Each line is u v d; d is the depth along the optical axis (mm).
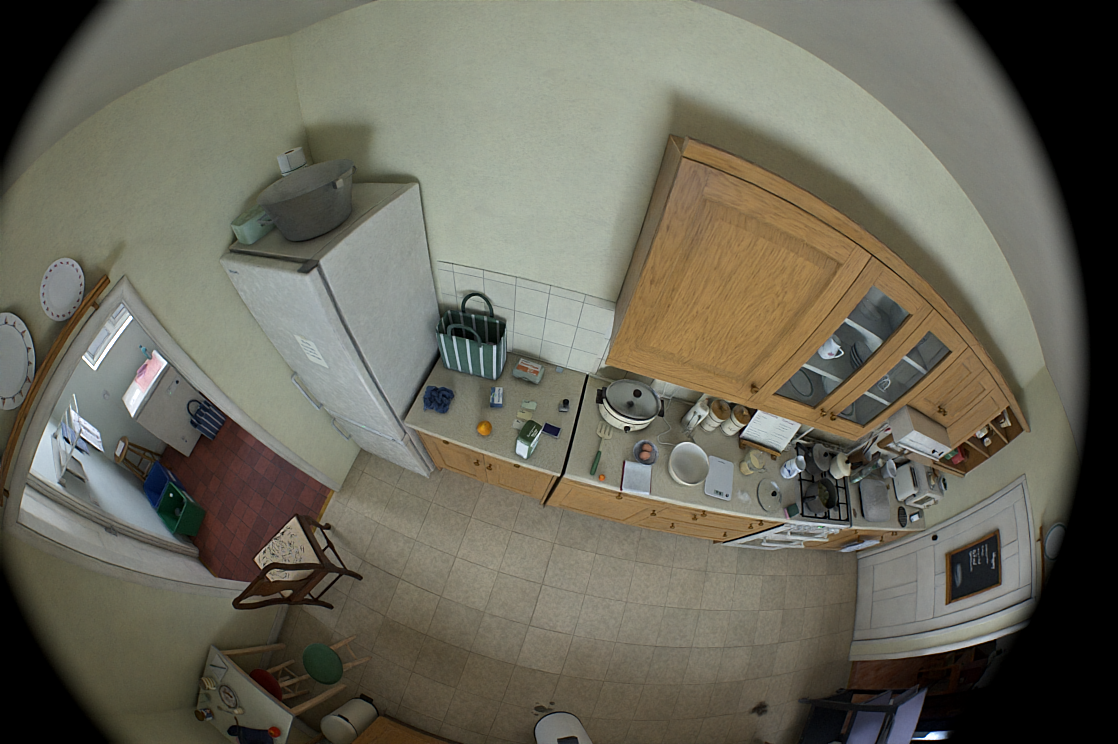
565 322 1474
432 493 2125
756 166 464
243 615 1004
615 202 966
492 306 1533
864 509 1140
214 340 887
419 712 1148
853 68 240
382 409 1309
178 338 707
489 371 1600
